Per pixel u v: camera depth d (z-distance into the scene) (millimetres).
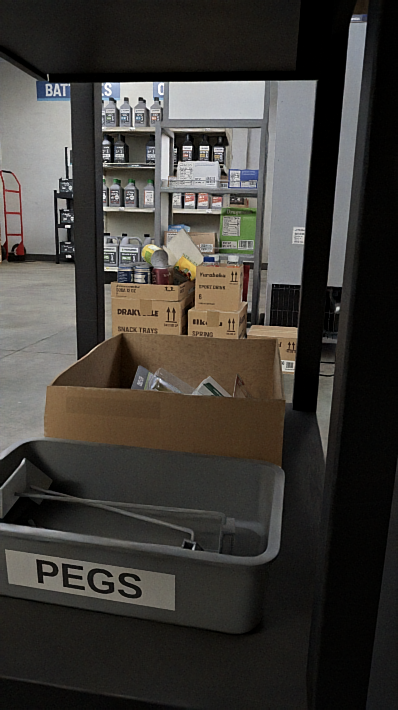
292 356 1973
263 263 7323
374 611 289
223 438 562
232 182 2372
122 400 566
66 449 544
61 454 546
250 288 4921
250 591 368
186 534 500
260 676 348
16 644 368
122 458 534
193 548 414
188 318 2018
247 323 2469
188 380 884
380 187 240
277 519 409
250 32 552
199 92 2424
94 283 875
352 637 295
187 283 2157
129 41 589
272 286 2230
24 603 408
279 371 674
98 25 545
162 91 7013
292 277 2197
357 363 260
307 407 866
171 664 355
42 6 502
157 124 2327
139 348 881
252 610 374
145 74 717
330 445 295
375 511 276
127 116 4562
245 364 865
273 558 362
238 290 1994
